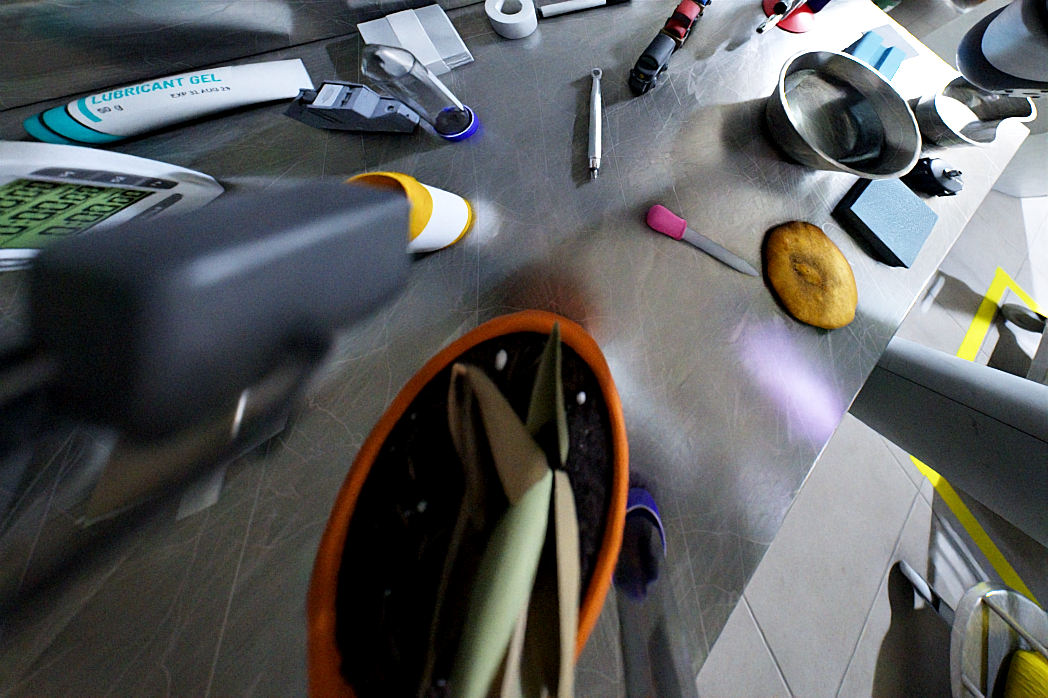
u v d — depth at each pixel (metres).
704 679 0.661
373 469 0.105
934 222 0.284
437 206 0.172
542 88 0.286
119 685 0.129
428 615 0.094
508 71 0.287
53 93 0.207
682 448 0.188
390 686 0.089
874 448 0.894
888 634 0.743
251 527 0.149
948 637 0.761
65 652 0.130
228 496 0.151
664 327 0.215
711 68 0.342
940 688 0.725
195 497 0.140
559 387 0.108
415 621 0.094
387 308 0.191
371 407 0.171
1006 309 1.145
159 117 0.200
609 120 0.284
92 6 0.184
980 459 0.322
